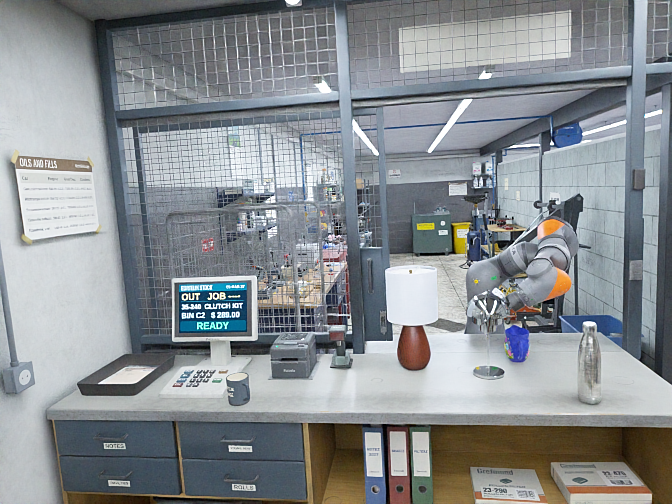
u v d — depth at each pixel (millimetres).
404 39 2020
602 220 4685
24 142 1755
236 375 1764
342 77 2030
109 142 2211
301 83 3655
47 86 1880
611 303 4552
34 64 1818
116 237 2291
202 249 3250
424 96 2042
